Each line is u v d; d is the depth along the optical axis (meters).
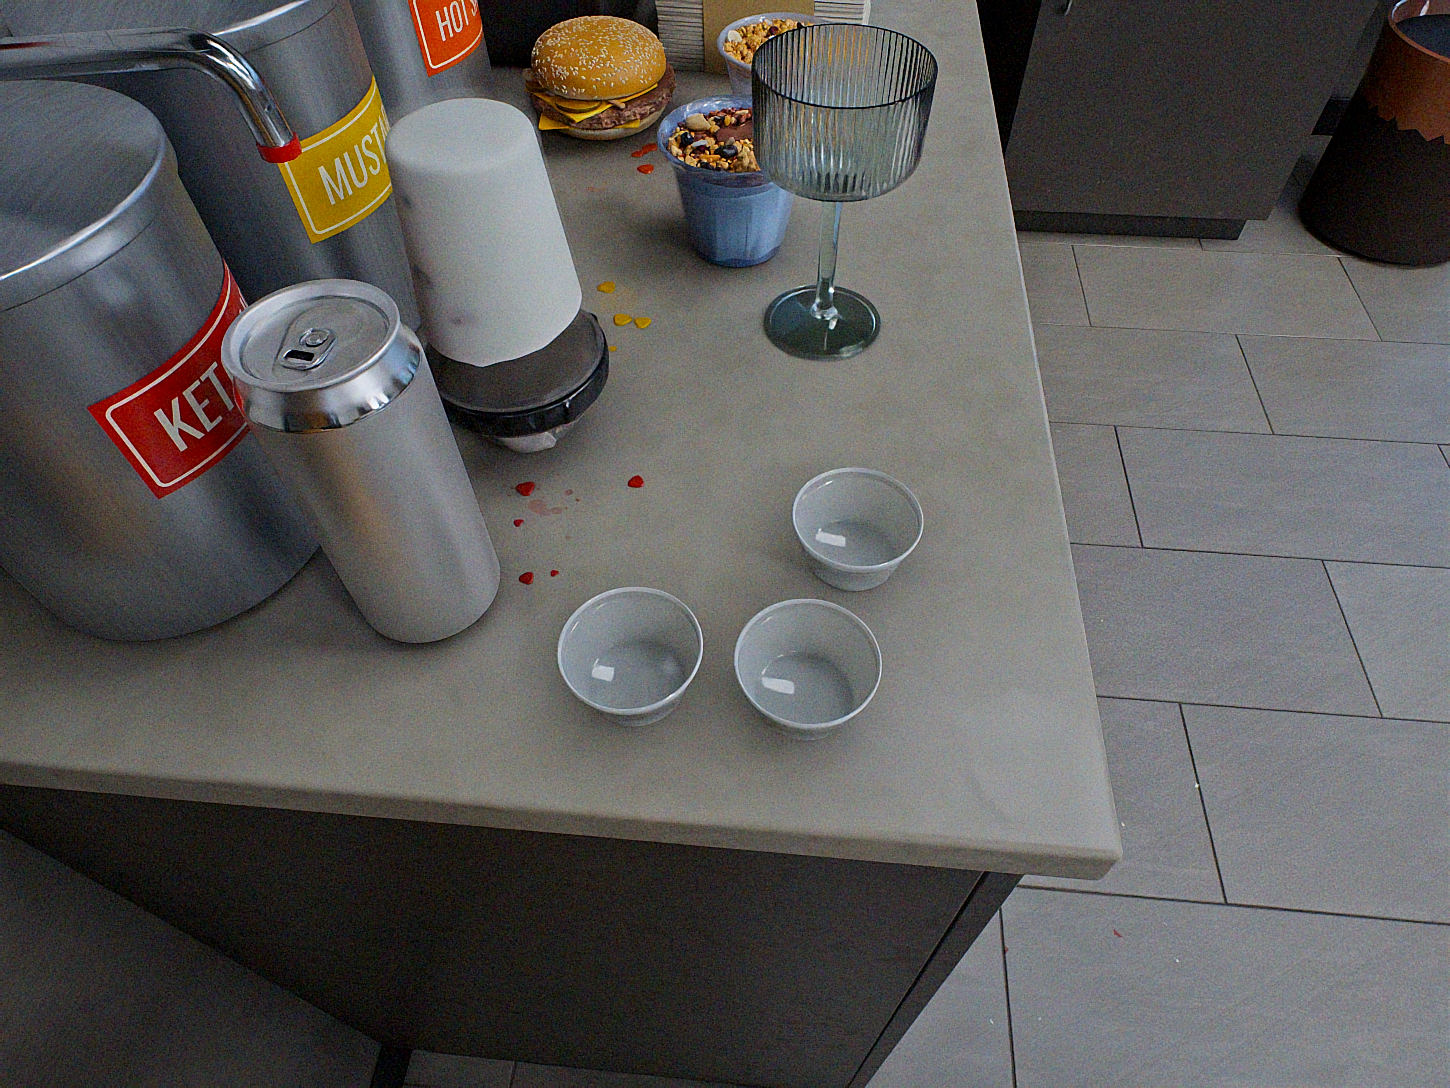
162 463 0.354
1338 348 1.924
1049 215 2.161
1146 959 1.185
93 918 0.582
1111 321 1.987
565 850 0.444
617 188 0.655
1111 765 1.351
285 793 0.383
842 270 0.592
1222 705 1.412
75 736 0.392
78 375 0.315
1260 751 1.363
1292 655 1.464
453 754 0.385
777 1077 0.959
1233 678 1.439
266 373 0.305
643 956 0.598
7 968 0.519
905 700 0.399
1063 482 1.698
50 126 0.321
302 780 0.378
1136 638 1.486
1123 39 1.779
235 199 0.439
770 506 0.468
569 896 0.505
